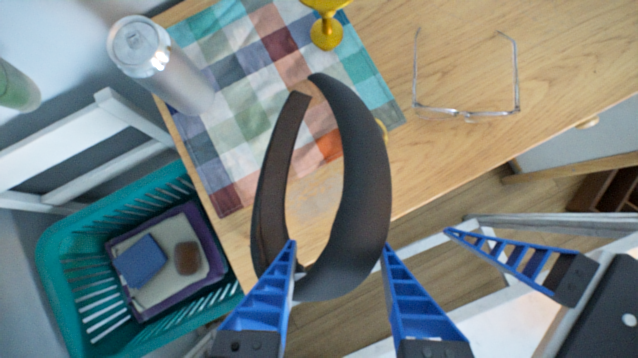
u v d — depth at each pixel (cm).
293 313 133.4
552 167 104.1
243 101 47.7
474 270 131.3
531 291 49.1
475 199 134.5
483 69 46.3
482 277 130.8
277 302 16.5
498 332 48.6
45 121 63.3
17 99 39.4
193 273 78.4
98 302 89.5
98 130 60.8
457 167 44.9
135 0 48.3
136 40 33.0
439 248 133.1
